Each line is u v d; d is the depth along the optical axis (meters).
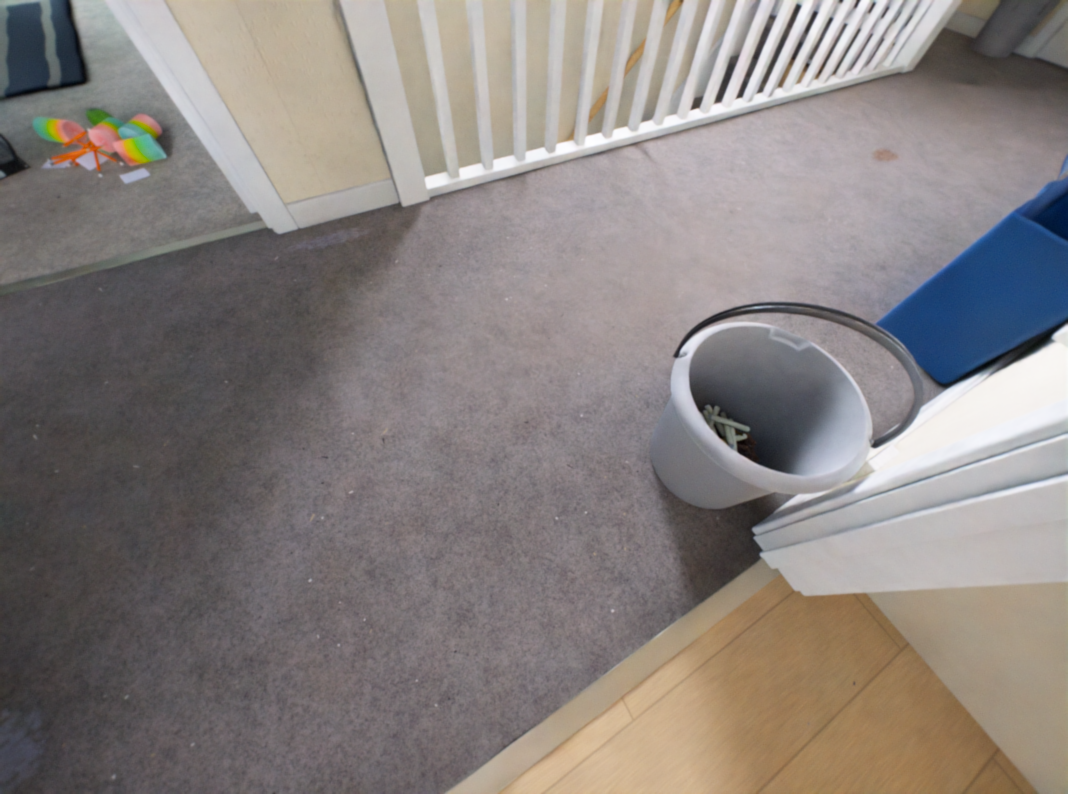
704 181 1.324
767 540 0.673
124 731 0.534
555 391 0.854
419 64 1.735
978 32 2.216
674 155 1.406
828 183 1.350
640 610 0.638
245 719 0.546
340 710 0.556
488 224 1.152
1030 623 0.464
